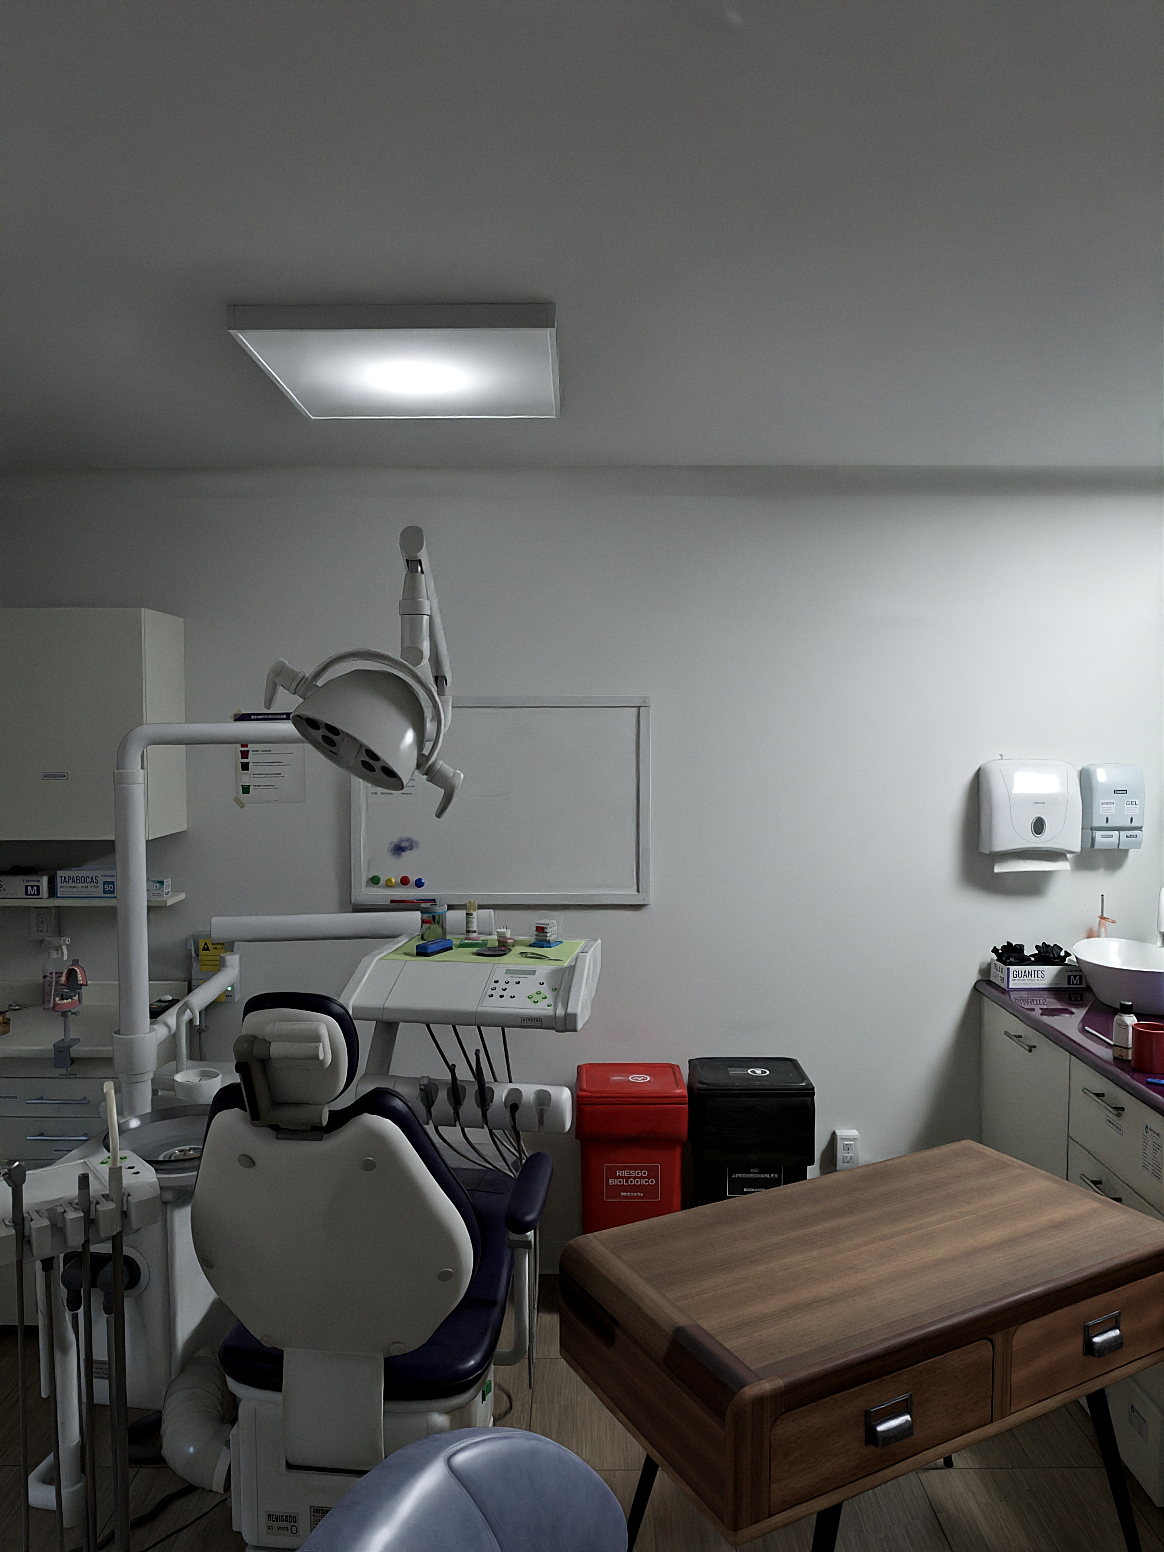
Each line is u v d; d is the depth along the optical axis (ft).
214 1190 5.781
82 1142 9.856
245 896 11.120
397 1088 8.432
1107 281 6.179
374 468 10.733
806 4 3.782
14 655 9.970
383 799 11.028
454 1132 11.222
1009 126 4.562
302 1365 6.128
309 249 5.763
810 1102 10.151
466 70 4.172
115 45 3.996
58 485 10.904
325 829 11.086
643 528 10.936
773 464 10.631
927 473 10.798
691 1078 10.632
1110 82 4.237
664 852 11.082
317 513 10.942
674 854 11.083
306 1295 5.887
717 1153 10.165
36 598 10.992
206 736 7.748
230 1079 8.391
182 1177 6.761
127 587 10.983
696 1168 10.599
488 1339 6.543
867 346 7.278
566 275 6.116
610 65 4.142
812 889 11.093
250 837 11.092
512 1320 10.360
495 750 11.003
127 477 10.844
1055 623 10.962
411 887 11.069
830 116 4.494
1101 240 5.649
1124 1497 6.647
